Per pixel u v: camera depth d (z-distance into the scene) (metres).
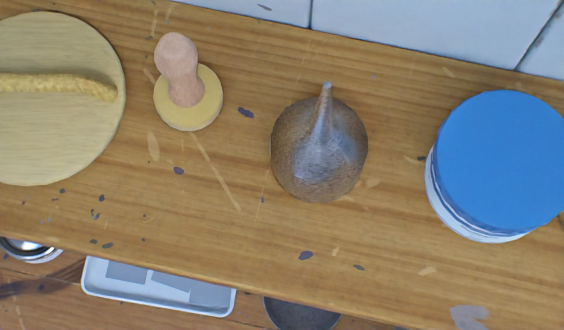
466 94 0.535
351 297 0.499
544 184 0.465
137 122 0.530
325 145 0.461
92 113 0.521
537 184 0.465
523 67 0.536
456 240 0.508
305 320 0.885
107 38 0.547
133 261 0.506
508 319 0.495
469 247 0.507
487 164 0.468
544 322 0.494
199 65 0.522
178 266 0.504
